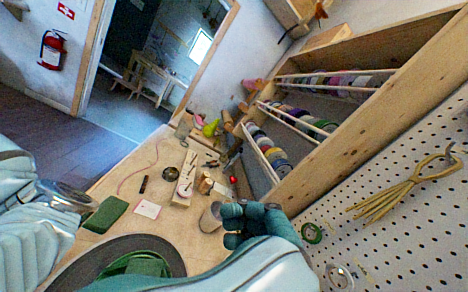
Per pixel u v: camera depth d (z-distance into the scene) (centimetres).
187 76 346.3
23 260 9.7
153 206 49.0
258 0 131.2
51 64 124.7
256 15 136.9
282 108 72.5
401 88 30.9
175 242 44.7
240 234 10.5
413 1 55.2
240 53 152.0
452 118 30.1
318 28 117.5
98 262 28.2
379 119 34.6
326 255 37.2
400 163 33.9
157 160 68.3
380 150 41.3
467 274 20.9
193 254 45.2
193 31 302.6
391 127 36.5
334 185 46.1
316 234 38.6
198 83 161.4
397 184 30.3
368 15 73.8
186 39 308.1
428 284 23.3
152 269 26.7
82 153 132.9
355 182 39.9
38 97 143.4
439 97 33.7
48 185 17.9
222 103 177.4
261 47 151.8
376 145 39.2
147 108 295.1
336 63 64.1
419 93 32.2
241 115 179.1
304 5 116.8
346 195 40.2
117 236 33.6
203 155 103.8
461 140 27.6
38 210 14.0
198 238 50.7
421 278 24.1
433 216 26.3
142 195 49.9
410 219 28.5
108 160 145.0
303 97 84.1
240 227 10.2
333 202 42.1
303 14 120.0
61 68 135.1
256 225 9.8
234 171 110.9
